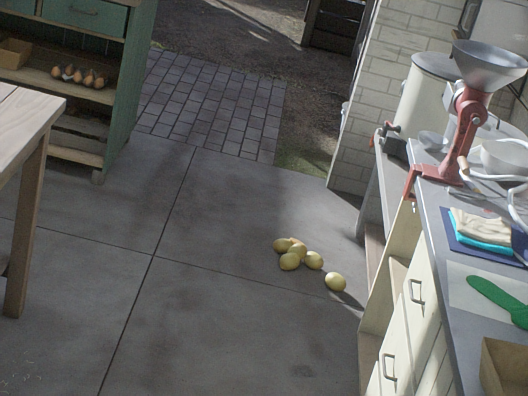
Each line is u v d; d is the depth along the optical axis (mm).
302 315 3566
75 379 2881
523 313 2054
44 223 3724
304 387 3140
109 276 3480
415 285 2501
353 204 4674
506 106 4539
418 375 2221
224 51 6623
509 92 4510
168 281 3552
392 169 3784
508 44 4054
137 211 4020
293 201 4525
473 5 4004
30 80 3973
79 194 4032
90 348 3045
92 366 2961
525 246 2460
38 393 2779
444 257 2282
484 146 2951
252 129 5305
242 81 6088
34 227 2980
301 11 8436
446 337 1979
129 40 3857
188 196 4283
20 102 2728
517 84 4490
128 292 3411
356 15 7162
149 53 6142
